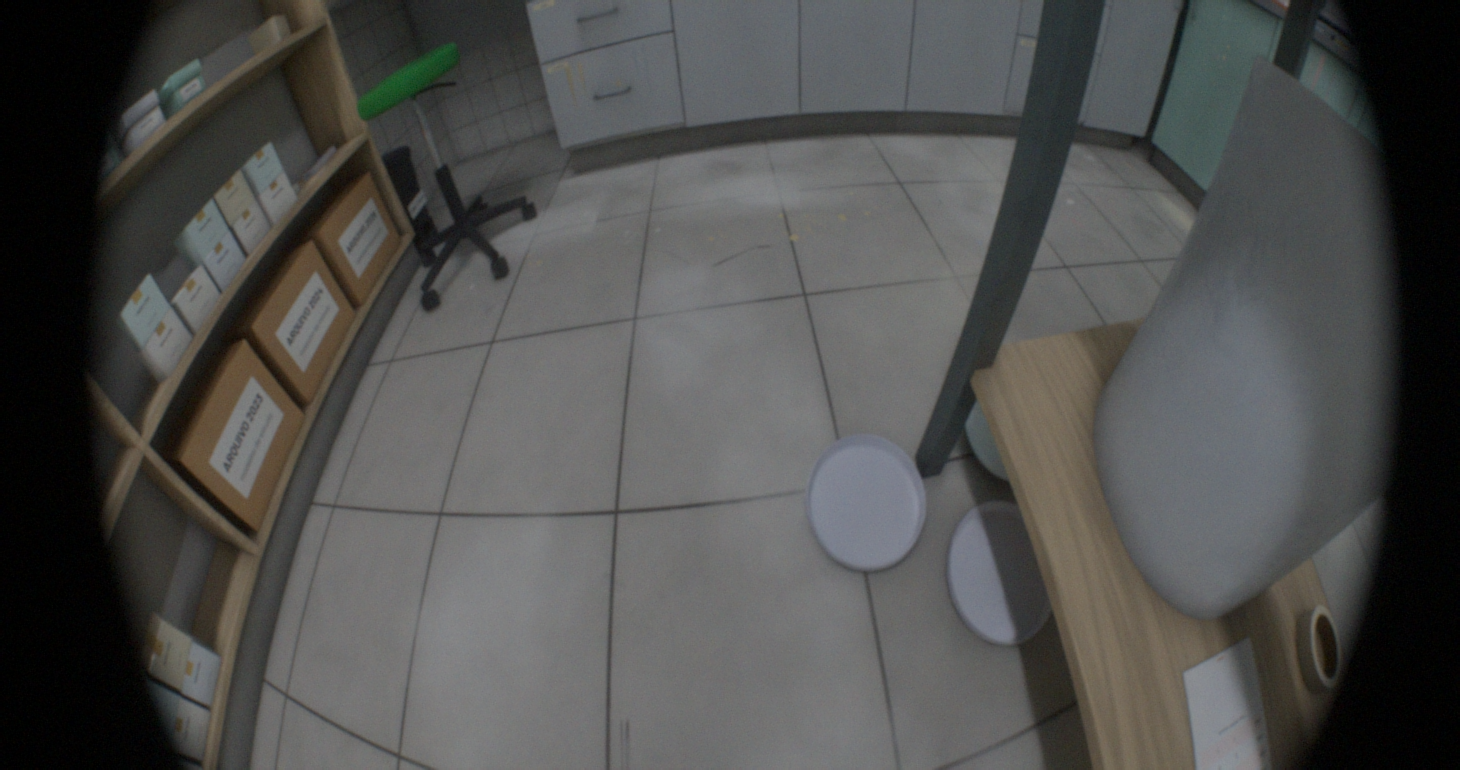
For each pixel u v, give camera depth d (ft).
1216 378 0.667
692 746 1.457
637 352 2.866
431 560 1.970
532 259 3.702
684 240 3.614
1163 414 0.880
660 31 3.643
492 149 5.847
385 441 2.512
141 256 0.882
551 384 2.749
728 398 2.578
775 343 2.817
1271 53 1.812
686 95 4.103
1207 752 0.504
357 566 1.893
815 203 3.822
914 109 4.340
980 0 3.482
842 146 4.543
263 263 2.219
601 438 2.463
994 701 1.401
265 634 1.395
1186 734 0.582
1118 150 4.736
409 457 2.422
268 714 1.121
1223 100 2.783
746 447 2.364
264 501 1.661
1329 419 0.317
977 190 3.882
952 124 4.681
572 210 4.171
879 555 1.888
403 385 2.856
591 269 3.494
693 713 1.547
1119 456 1.089
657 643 1.746
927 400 2.439
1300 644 0.480
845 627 1.731
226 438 1.393
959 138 4.664
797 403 2.516
